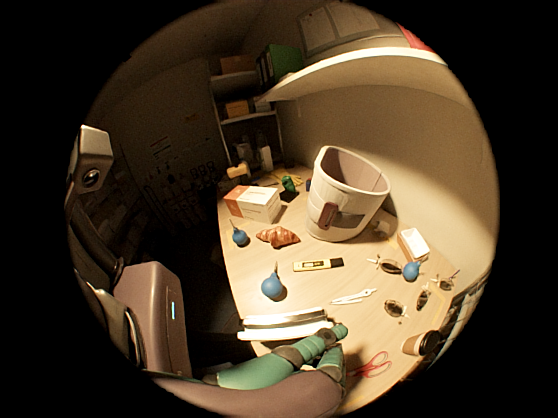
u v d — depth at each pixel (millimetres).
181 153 1428
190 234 1764
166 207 1663
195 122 1305
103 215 566
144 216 1275
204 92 1115
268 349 179
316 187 333
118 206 856
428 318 99
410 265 223
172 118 1092
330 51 272
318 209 347
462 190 122
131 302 70
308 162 914
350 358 125
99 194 410
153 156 1188
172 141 1267
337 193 283
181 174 1472
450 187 170
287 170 931
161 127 1065
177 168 1499
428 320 94
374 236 386
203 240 1635
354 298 247
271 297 269
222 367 410
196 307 881
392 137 324
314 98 556
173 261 1349
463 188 117
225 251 434
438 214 237
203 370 325
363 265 317
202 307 890
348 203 288
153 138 1071
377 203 290
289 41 358
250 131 1754
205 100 1194
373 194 258
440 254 222
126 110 515
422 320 109
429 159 222
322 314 152
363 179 488
